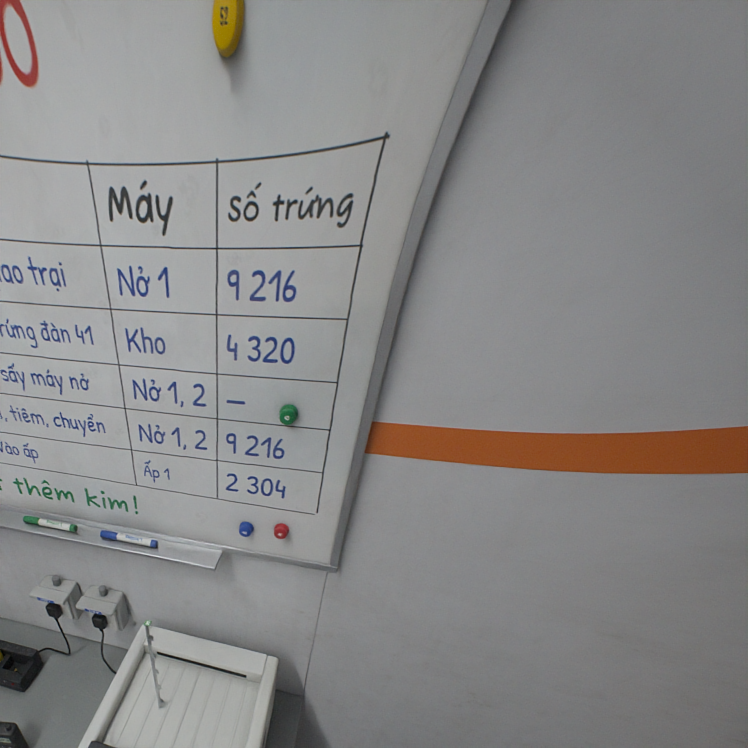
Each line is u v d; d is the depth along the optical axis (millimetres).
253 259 626
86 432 900
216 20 520
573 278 573
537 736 1063
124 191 629
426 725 1167
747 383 610
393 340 649
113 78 578
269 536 917
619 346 600
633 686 902
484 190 549
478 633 930
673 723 930
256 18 524
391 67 513
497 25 493
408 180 542
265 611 1092
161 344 739
